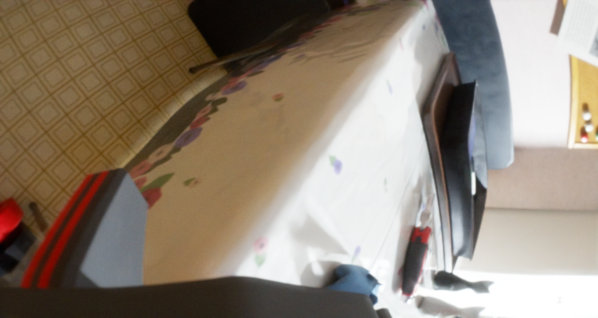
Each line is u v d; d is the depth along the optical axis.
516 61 0.643
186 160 0.258
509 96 0.665
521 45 0.600
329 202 0.209
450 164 0.419
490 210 1.091
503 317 1.921
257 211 0.167
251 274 0.155
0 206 0.477
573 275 0.666
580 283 0.665
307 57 0.356
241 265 0.150
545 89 0.645
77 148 0.688
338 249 0.220
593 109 0.567
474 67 0.661
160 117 0.884
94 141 0.727
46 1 0.549
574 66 0.525
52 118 0.628
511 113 0.698
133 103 0.813
